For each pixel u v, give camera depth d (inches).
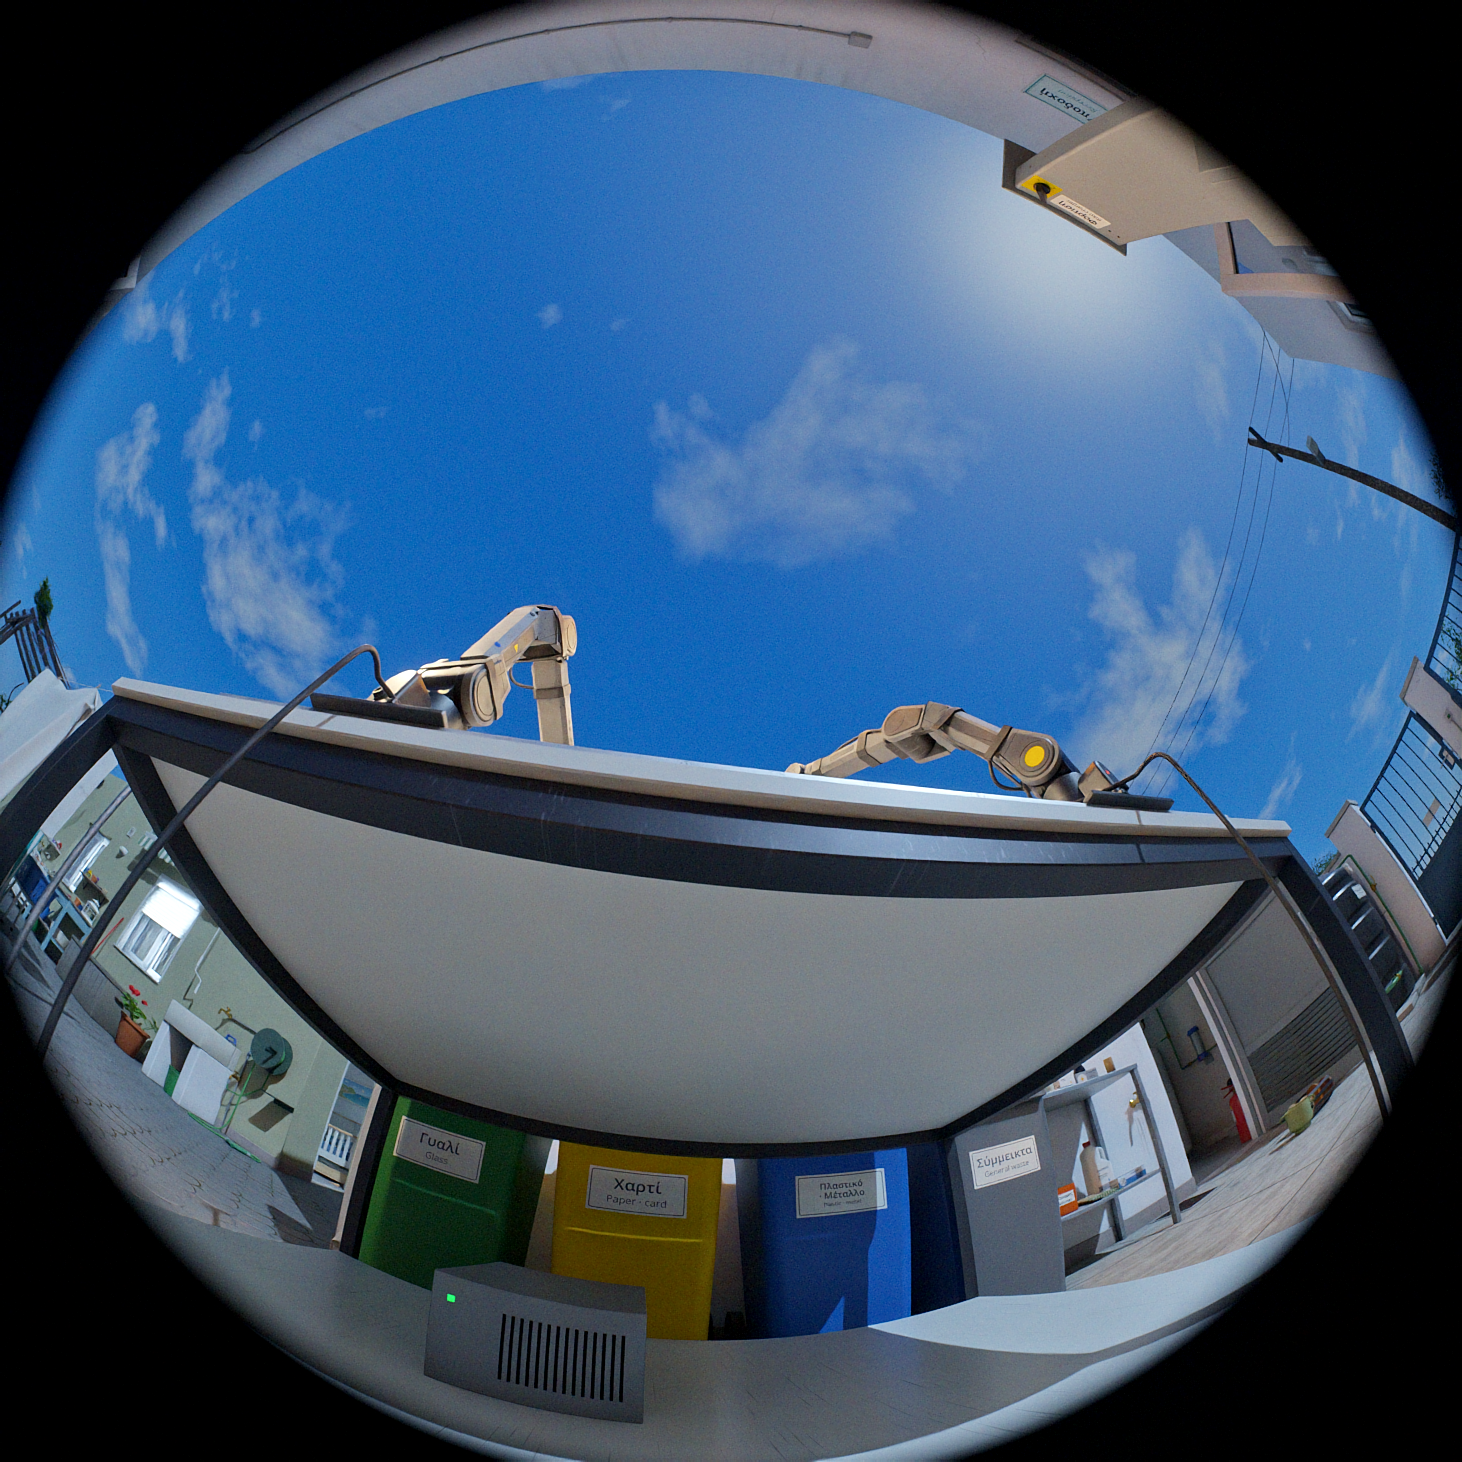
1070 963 17.74
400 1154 31.99
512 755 11.60
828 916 14.61
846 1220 34.47
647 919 14.74
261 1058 84.73
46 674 41.66
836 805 12.07
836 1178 38.68
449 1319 7.81
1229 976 75.63
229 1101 70.35
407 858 13.66
